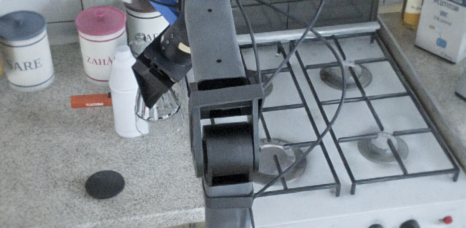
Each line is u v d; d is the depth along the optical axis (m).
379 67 1.702
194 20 0.920
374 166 1.441
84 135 1.467
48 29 1.706
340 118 1.556
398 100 1.606
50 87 1.591
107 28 1.515
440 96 1.572
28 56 1.520
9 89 1.584
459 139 1.463
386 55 1.682
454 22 1.609
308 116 1.512
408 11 1.742
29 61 1.528
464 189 1.395
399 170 1.433
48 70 1.576
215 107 0.844
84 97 1.533
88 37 1.516
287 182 1.402
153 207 1.315
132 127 1.441
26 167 1.395
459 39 1.621
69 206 1.316
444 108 1.540
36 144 1.446
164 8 1.071
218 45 0.895
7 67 1.549
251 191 0.909
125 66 1.360
